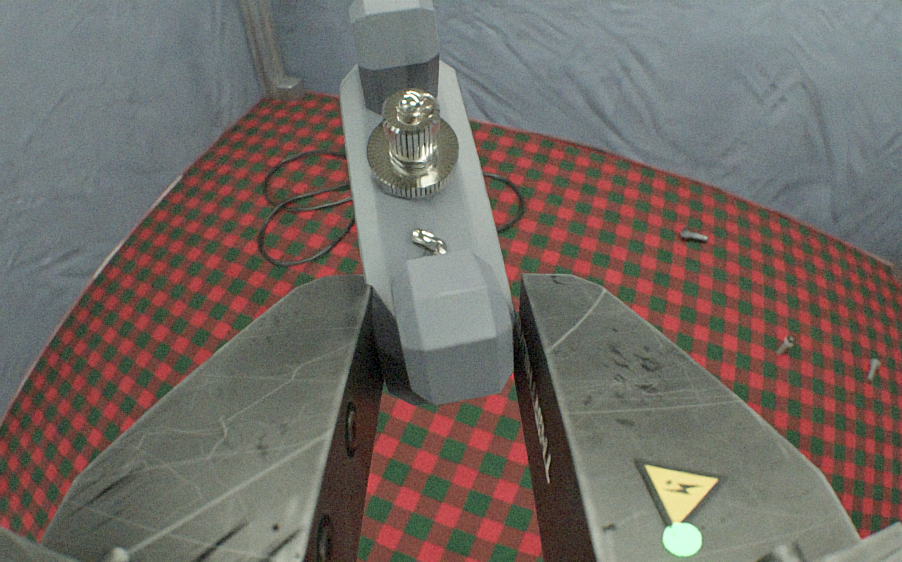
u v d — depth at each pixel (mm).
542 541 66
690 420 57
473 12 618
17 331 466
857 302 538
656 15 516
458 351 65
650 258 592
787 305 541
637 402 60
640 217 637
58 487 404
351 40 733
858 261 585
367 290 89
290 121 799
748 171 623
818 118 497
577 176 687
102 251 609
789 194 613
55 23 380
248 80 803
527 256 598
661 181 683
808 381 472
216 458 51
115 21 477
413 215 92
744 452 50
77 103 472
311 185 689
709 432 54
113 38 488
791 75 476
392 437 464
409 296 67
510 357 70
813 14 395
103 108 521
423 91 77
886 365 470
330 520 51
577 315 81
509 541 399
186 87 663
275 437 55
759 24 452
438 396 69
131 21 503
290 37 768
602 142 715
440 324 65
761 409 458
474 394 70
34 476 407
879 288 551
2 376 447
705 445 52
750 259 589
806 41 428
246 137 779
